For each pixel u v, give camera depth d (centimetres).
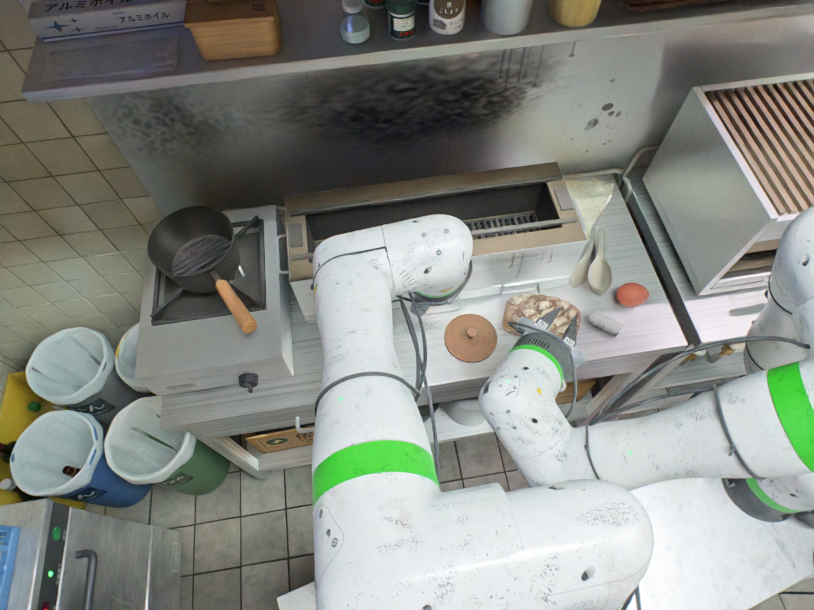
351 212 123.3
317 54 83.4
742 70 125.2
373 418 51.7
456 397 133.7
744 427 61.2
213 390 120.0
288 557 176.0
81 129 110.7
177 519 181.8
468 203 127.4
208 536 179.1
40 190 123.5
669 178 132.0
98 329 182.2
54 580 108.6
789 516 100.0
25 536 105.8
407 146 129.5
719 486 105.4
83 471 146.3
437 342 125.1
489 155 136.9
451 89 116.4
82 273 153.4
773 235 106.8
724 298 130.0
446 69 111.8
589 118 131.0
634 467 71.4
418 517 44.7
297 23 87.2
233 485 187.0
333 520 45.8
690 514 102.9
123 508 183.7
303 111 115.4
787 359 84.4
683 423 67.3
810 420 56.8
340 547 43.7
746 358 96.5
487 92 118.6
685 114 122.0
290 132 119.9
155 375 107.6
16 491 165.0
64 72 81.4
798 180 105.1
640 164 149.9
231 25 77.8
